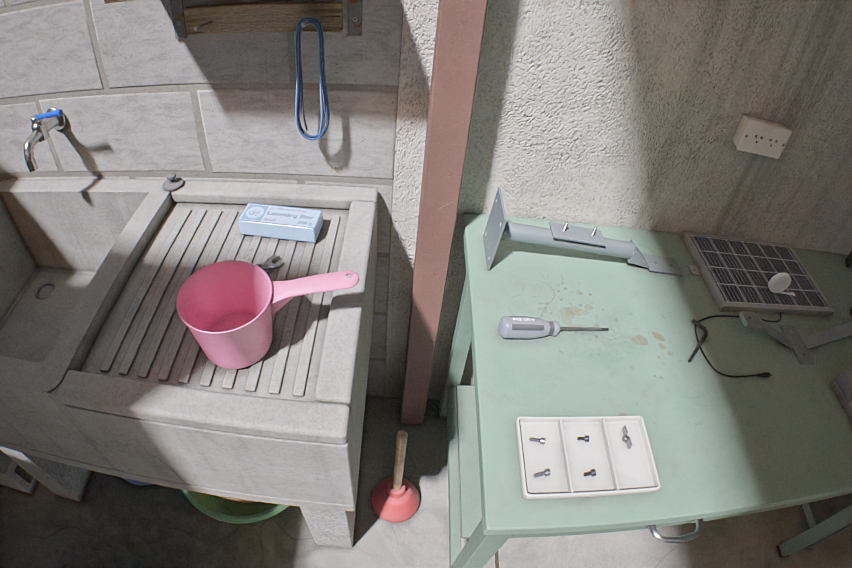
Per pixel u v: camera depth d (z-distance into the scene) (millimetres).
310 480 694
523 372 731
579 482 599
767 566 1118
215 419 579
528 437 647
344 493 728
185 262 820
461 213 1022
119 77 789
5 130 848
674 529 1230
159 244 849
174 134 887
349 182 975
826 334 790
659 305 857
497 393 701
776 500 571
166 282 774
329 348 677
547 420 661
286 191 941
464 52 689
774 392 718
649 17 709
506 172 948
